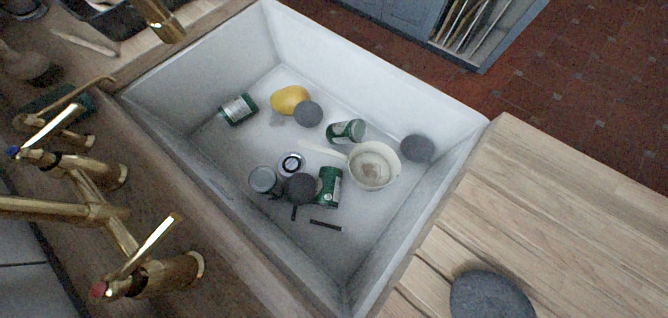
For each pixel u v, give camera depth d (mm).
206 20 521
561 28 1777
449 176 380
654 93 1496
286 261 342
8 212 177
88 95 410
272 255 333
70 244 260
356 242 542
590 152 1325
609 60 1626
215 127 686
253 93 740
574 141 1357
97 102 408
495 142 360
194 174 390
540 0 1041
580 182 330
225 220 329
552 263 290
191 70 554
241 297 276
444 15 1470
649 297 269
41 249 252
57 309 217
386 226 552
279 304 272
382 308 269
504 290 239
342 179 609
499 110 1460
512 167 348
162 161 356
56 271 255
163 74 509
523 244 301
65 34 457
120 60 452
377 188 543
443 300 271
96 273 254
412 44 1730
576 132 1382
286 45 681
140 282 209
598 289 276
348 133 544
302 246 539
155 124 492
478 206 318
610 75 1567
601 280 277
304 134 671
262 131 678
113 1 465
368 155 633
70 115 253
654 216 308
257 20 616
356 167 618
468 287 246
